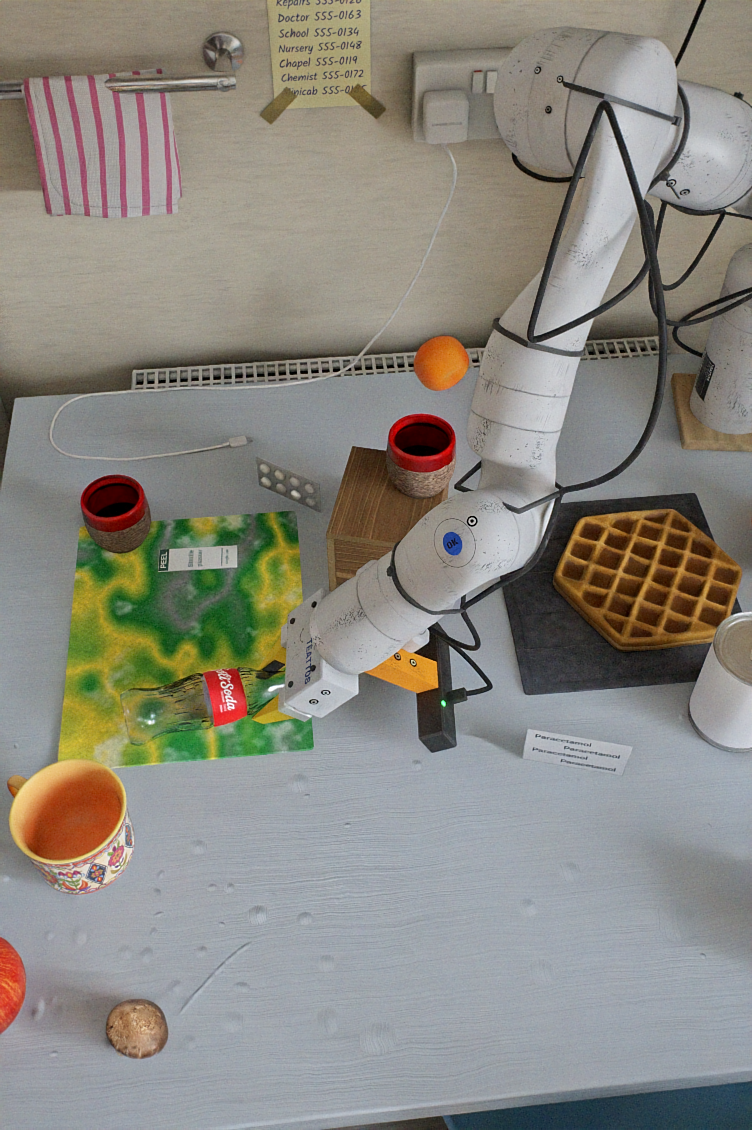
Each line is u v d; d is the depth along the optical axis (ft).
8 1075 2.777
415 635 3.035
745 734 3.283
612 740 3.395
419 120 3.965
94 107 3.656
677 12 3.882
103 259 4.395
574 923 3.029
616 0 3.827
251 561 3.828
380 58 3.894
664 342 2.156
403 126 4.097
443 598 2.828
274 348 4.822
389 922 3.028
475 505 2.699
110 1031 2.744
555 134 2.424
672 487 4.077
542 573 3.798
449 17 3.811
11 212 4.198
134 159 3.798
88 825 3.183
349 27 3.796
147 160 3.815
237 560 3.831
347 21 3.780
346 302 4.676
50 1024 2.855
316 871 3.121
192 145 4.068
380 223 4.401
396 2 3.754
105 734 3.388
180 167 4.129
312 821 3.218
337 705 3.175
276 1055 2.809
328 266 4.529
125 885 3.093
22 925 3.020
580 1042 2.832
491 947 2.986
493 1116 3.552
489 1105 2.793
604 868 3.131
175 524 3.936
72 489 4.057
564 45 2.395
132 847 3.082
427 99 3.840
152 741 3.373
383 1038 2.830
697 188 2.920
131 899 3.067
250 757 3.352
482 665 3.569
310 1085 2.764
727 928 3.023
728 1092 3.678
